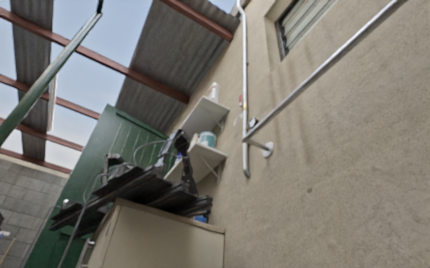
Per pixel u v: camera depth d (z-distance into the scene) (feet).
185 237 3.639
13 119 2.866
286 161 3.327
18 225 13.407
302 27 5.057
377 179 2.154
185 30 8.191
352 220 2.214
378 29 2.772
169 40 8.491
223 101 6.472
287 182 3.155
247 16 7.403
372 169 2.228
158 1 7.520
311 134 3.094
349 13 3.315
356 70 2.834
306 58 3.822
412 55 2.297
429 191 1.790
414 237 1.767
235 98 5.802
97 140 6.918
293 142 3.346
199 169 5.432
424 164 1.882
